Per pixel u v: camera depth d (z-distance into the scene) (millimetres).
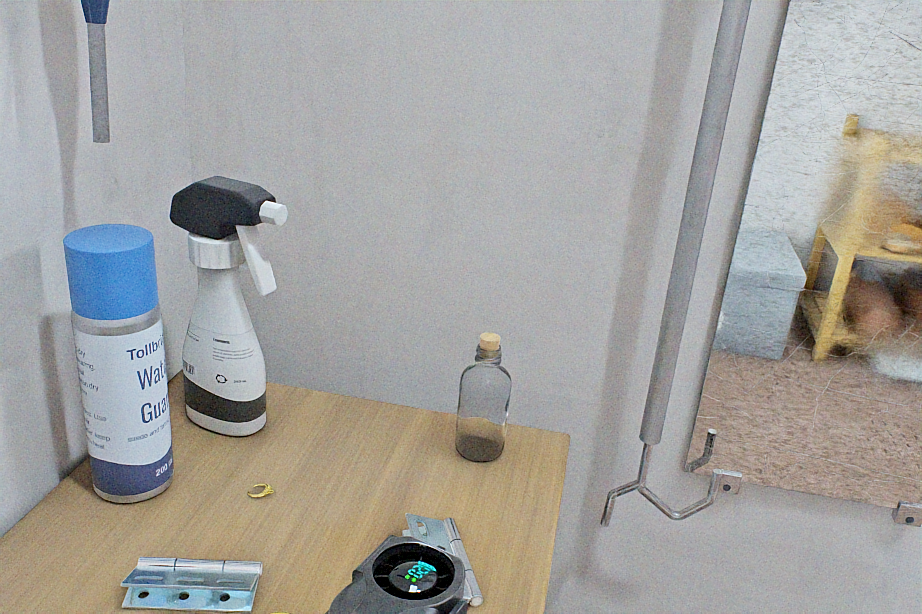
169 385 730
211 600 507
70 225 588
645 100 646
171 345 758
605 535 813
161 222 708
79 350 540
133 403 554
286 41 682
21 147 528
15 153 523
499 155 685
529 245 711
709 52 623
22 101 522
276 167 728
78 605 499
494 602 527
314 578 534
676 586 821
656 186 670
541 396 766
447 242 724
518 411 777
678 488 776
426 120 685
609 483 789
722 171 656
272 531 571
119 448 564
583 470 789
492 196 700
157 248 708
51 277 576
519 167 686
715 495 722
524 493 630
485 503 616
